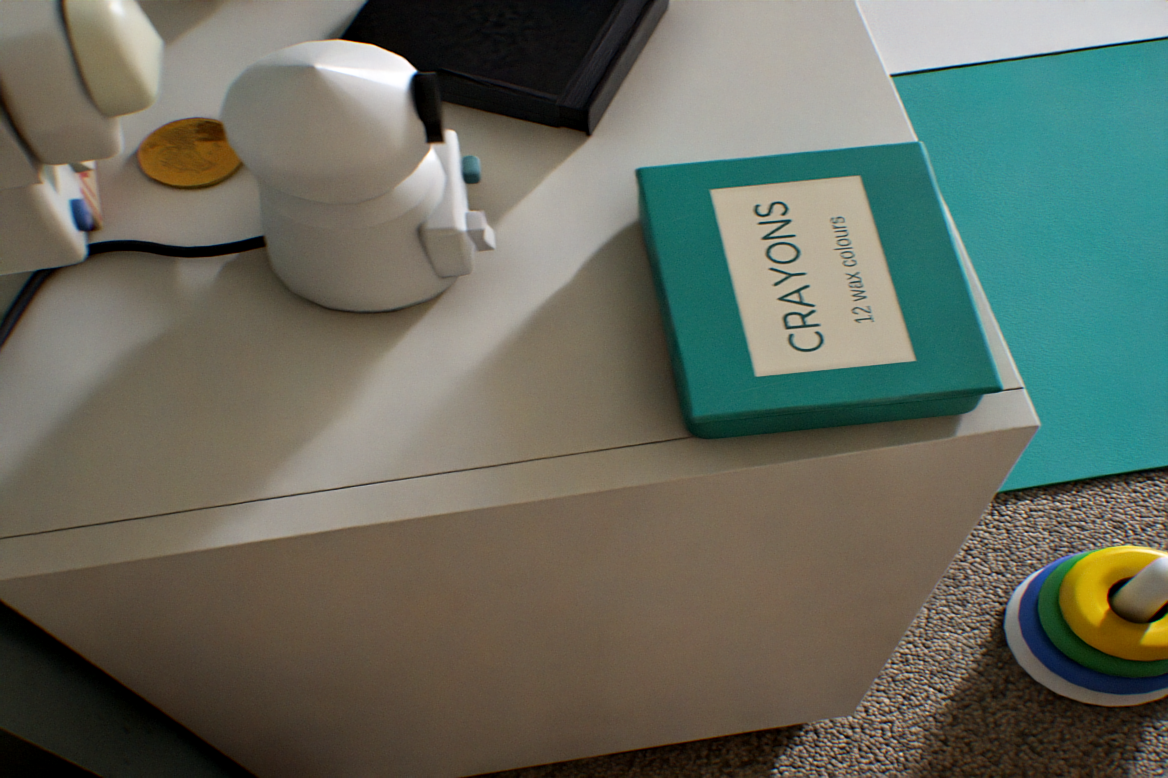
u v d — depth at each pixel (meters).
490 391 0.591
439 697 0.841
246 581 0.604
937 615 1.180
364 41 0.645
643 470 0.574
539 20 0.649
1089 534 1.208
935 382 0.558
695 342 0.568
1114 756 1.128
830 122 0.646
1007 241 1.329
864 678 0.978
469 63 0.639
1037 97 1.399
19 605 0.588
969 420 0.581
